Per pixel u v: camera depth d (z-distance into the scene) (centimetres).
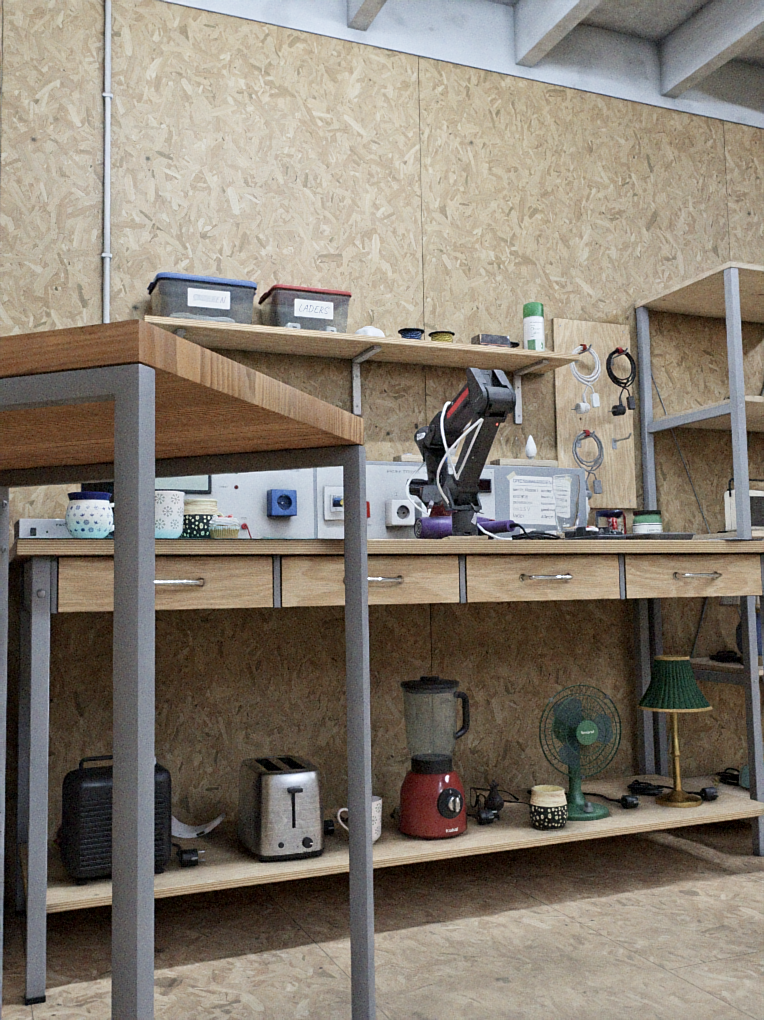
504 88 317.2
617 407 313.5
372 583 217.4
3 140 255.4
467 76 312.1
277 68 287.0
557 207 321.1
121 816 72.6
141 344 75.5
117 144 266.9
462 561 226.7
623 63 336.2
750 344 348.0
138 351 75.3
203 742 261.8
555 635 306.7
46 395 77.8
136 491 74.3
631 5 321.0
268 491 251.5
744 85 356.9
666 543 244.9
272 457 123.7
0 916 134.6
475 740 292.8
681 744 321.5
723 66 353.7
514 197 315.0
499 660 298.3
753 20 300.7
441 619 292.0
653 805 263.3
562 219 321.5
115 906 72.2
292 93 288.2
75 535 196.5
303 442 118.0
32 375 78.5
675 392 333.3
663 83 340.1
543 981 189.5
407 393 294.2
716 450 337.9
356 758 116.9
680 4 321.0
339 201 291.0
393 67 302.0
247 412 97.5
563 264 320.1
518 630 301.7
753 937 211.0
